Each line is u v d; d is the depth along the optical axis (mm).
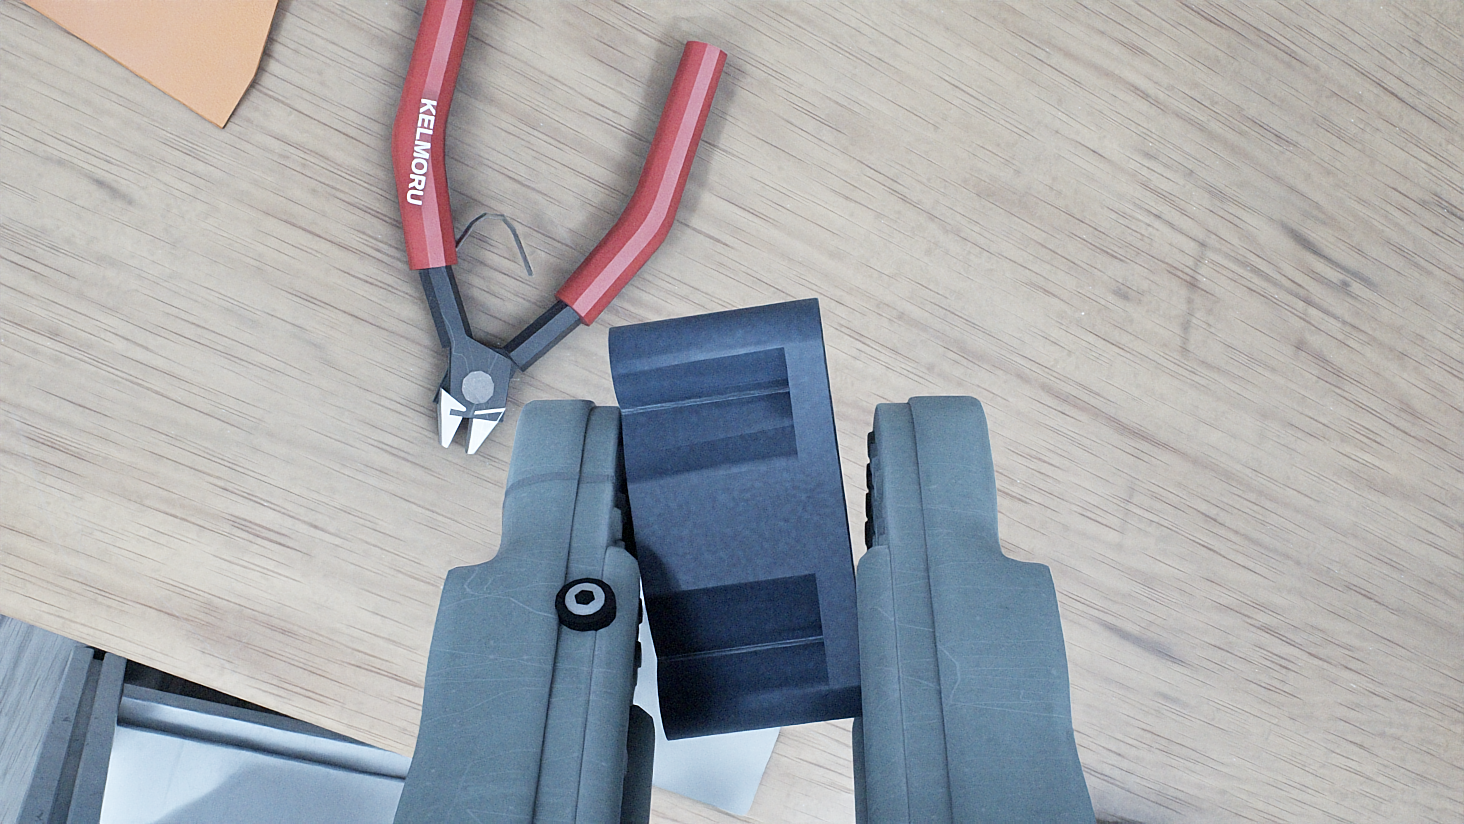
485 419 408
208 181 392
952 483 147
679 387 150
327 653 409
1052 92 465
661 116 420
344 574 409
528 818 121
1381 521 514
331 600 408
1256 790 505
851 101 445
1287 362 498
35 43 378
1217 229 487
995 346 465
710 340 149
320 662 408
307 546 405
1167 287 482
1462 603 526
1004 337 466
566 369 424
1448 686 527
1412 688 522
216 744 1125
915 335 456
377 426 409
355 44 401
